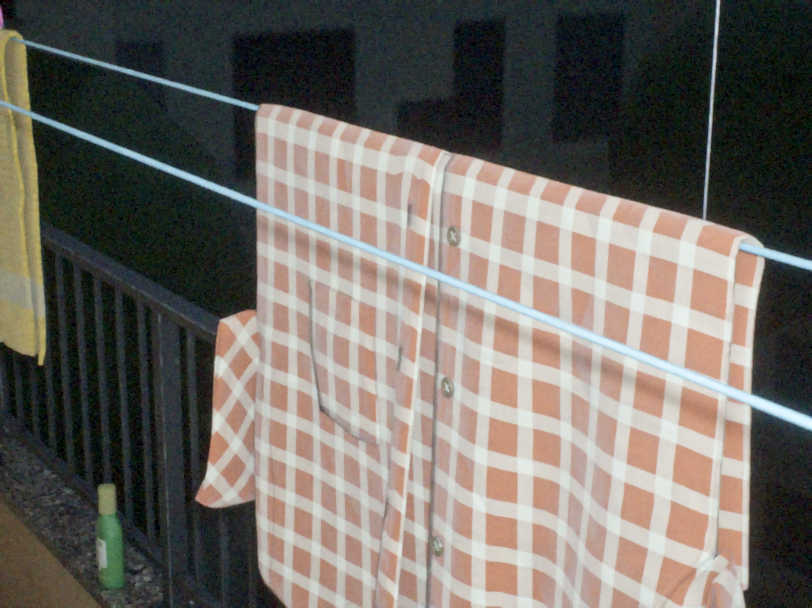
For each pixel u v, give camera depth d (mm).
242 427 1287
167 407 2814
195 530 2799
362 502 1153
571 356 902
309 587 1231
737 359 807
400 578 1132
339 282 1120
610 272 852
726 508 838
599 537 883
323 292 1140
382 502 1126
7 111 1735
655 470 839
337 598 1205
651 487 843
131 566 3148
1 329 1850
